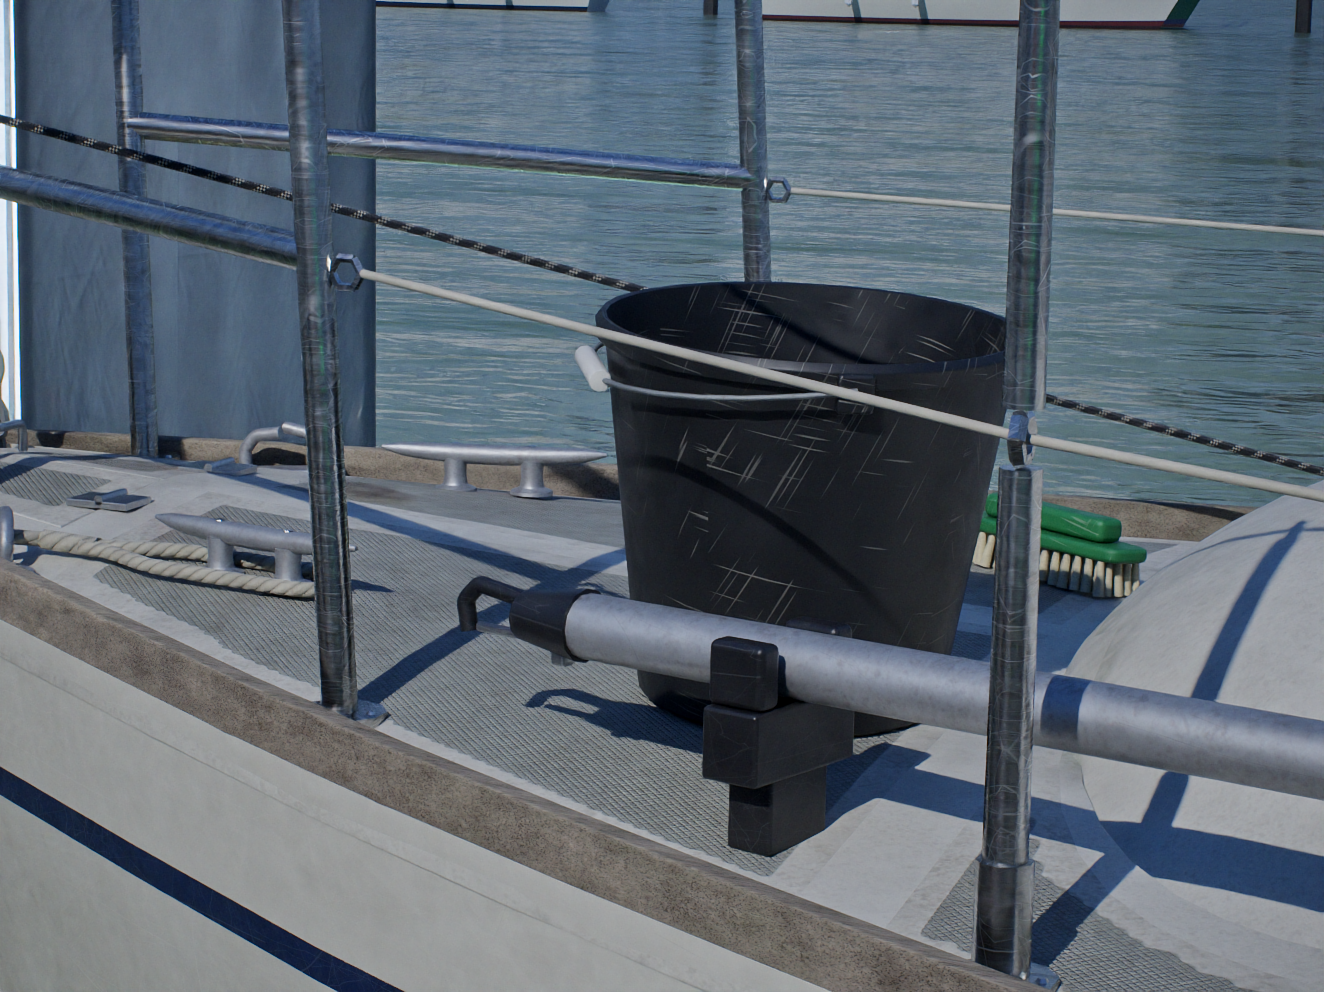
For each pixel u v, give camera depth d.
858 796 1.953
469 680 2.151
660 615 1.908
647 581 2.069
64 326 3.079
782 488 1.982
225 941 2.128
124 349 3.181
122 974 2.271
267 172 3.445
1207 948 1.729
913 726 2.088
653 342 1.834
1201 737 1.679
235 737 2.066
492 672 2.168
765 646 1.824
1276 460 2.869
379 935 1.977
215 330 3.363
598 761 2.009
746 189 2.838
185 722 2.113
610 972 1.811
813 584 2.005
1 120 2.688
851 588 2.010
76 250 3.089
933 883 1.818
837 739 1.891
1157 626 2.099
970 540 2.070
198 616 2.275
